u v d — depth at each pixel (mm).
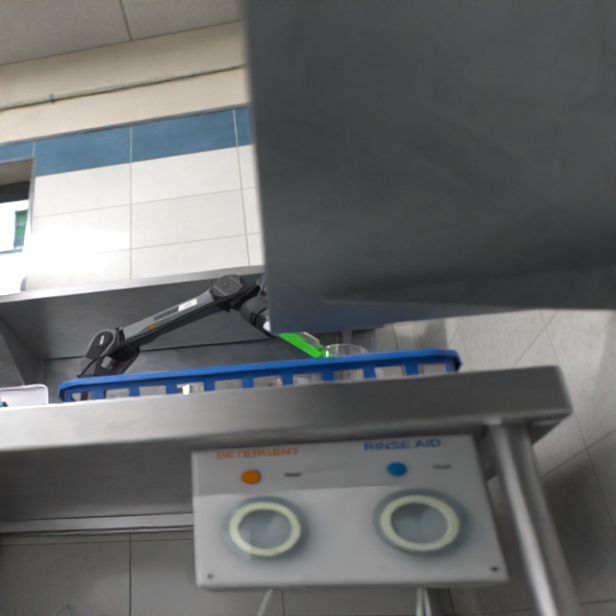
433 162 431
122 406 717
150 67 2038
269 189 457
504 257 541
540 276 563
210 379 803
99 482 1040
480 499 652
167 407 705
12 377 1619
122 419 710
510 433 648
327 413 664
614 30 338
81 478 1013
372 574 642
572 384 719
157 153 1857
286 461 711
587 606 742
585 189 459
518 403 628
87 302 1341
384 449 694
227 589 697
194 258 1665
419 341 1419
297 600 1252
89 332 1474
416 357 759
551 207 478
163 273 1665
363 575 643
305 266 552
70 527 1342
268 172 440
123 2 1984
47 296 1320
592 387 675
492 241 519
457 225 498
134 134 1911
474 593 1192
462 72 362
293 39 342
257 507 685
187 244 1690
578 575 756
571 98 380
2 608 1366
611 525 667
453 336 1157
